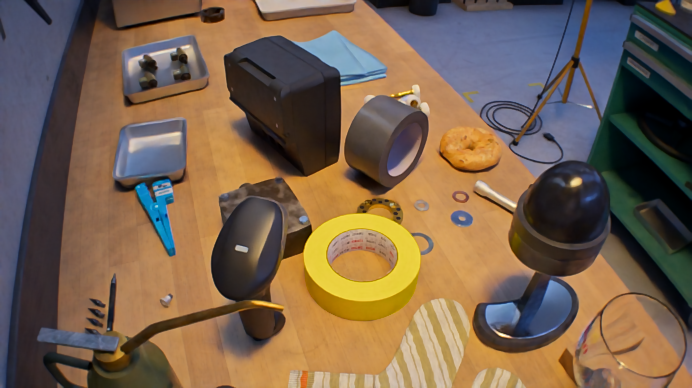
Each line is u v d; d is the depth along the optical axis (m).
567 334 0.535
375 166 0.657
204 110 0.857
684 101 1.339
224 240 0.448
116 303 0.560
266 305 0.336
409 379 0.492
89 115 0.852
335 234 0.598
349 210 0.680
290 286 0.587
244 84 0.688
